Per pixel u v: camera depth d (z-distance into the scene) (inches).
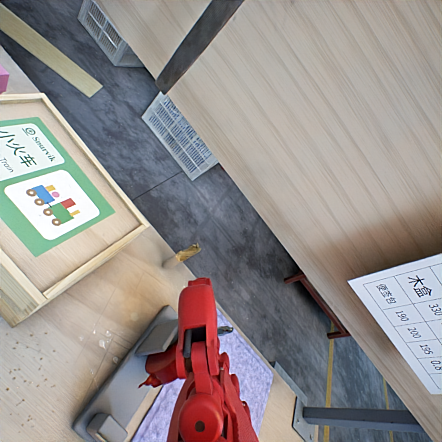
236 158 13.03
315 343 83.03
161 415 14.90
